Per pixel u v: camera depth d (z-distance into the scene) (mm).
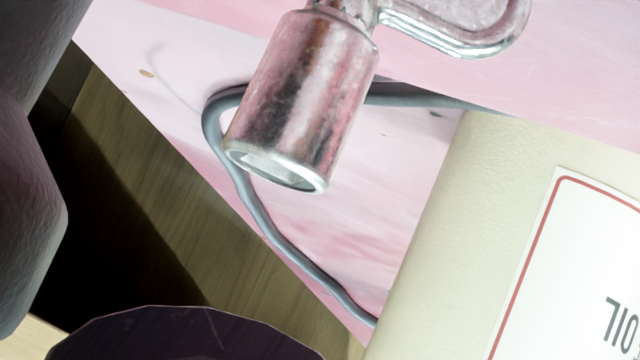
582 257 298
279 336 60
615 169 303
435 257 308
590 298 297
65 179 1170
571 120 162
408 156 401
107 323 58
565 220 299
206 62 393
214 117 427
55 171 1175
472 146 317
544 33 141
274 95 113
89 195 1160
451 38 120
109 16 388
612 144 164
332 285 662
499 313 295
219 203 1131
